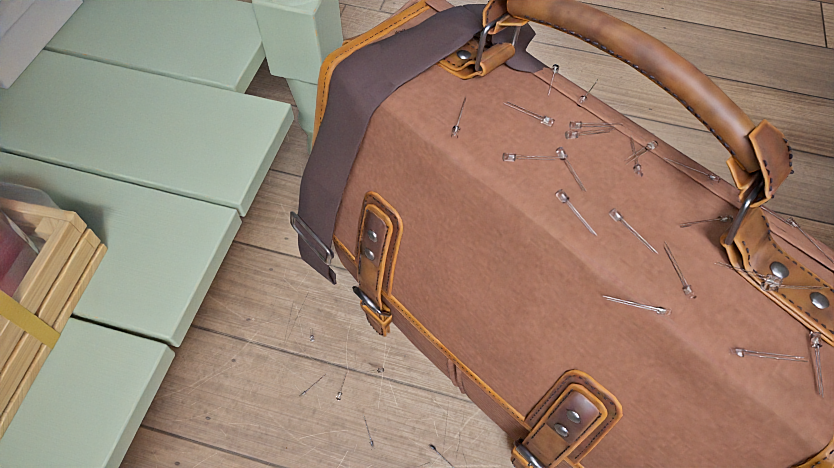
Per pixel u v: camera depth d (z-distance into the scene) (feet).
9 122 1.691
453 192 1.228
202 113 1.722
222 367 2.003
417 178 1.290
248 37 1.890
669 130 2.583
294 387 1.973
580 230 1.084
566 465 1.550
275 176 2.418
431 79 1.284
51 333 1.332
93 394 1.298
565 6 1.042
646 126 2.593
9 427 1.259
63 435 1.252
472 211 1.221
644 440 1.190
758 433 0.992
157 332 1.374
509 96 1.267
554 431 1.354
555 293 1.165
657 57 0.966
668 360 1.045
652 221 1.106
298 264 2.211
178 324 1.391
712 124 0.955
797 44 2.882
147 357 1.343
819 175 2.471
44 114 1.709
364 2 2.984
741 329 0.996
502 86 1.288
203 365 2.006
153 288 1.432
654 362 1.073
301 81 1.984
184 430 1.895
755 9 3.011
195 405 1.936
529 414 1.415
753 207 0.962
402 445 1.883
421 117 1.218
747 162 0.950
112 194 1.570
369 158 1.398
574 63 2.786
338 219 1.655
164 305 1.409
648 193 1.143
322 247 1.672
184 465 1.841
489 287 1.297
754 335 0.995
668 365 1.052
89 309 1.401
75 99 1.741
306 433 1.897
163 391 1.958
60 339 1.361
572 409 1.258
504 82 1.299
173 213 1.543
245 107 1.737
